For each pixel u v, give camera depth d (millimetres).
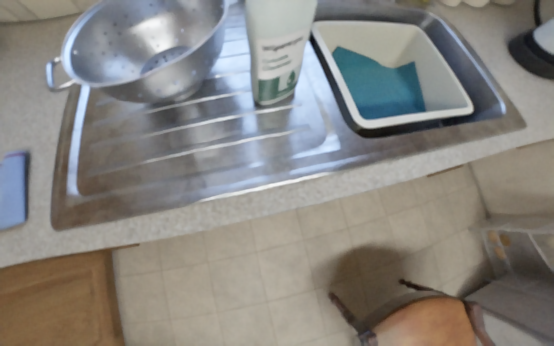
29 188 232
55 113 271
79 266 708
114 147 260
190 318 942
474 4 428
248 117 280
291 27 165
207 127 273
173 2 246
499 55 372
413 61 461
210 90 292
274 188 248
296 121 281
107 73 233
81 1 335
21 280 487
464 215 1159
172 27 275
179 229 229
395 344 534
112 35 233
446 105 404
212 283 1004
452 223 1140
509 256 1028
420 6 403
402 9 394
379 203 1165
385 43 459
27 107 273
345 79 505
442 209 1167
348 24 395
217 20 246
